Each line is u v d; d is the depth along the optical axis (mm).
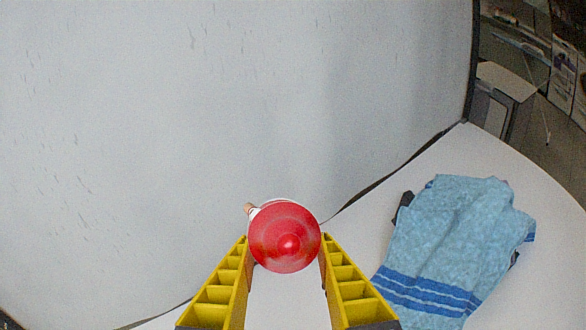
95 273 328
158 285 417
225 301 103
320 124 451
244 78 346
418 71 548
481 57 3509
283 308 457
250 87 359
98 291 347
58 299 292
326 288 123
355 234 564
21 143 178
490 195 355
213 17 276
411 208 464
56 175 233
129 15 218
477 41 621
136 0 212
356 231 569
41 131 198
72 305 320
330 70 407
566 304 234
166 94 293
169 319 445
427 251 422
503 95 1054
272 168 457
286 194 510
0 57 93
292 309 454
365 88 486
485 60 3525
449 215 417
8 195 178
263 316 448
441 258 372
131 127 287
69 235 275
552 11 1653
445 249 372
